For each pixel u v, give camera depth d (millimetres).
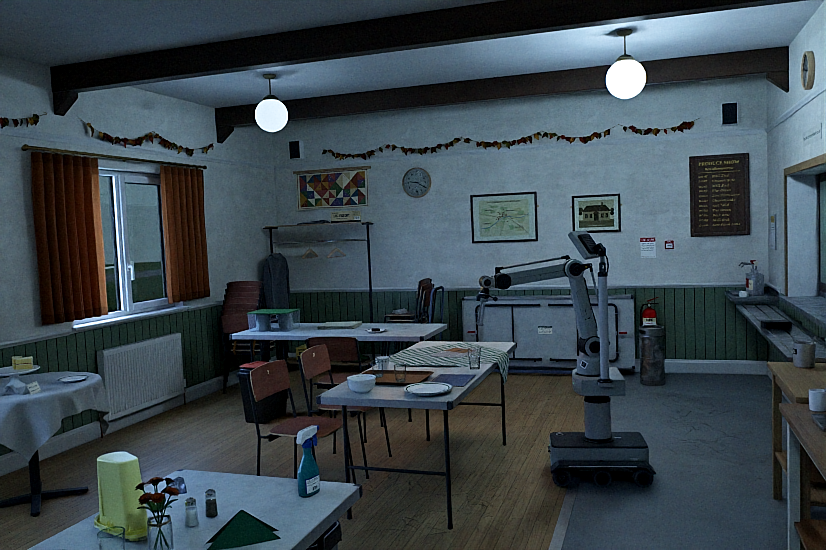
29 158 5271
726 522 3725
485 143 7821
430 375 4232
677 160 7254
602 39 5371
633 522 3779
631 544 3522
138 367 6218
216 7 4239
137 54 5198
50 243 5361
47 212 5351
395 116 8179
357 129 8339
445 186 8053
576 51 5718
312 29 4742
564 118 7580
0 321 5008
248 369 6065
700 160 7170
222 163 7670
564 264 4407
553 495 4205
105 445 5619
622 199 7454
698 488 4212
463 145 7951
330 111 7123
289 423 4383
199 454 5290
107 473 2101
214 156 7531
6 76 5090
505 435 5201
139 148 6390
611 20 4163
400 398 3688
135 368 6174
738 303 6589
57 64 5411
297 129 8585
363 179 8345
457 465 4810
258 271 8333
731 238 7148
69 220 5540
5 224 5062
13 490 4663
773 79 5855
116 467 2072
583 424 5655
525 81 6489
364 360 8083
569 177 7610
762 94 6960
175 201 6779
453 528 3804
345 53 4685
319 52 4739
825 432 2743
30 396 4094
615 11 4129
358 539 3716
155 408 6527
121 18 4364
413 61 5833
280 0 4164
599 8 4155
